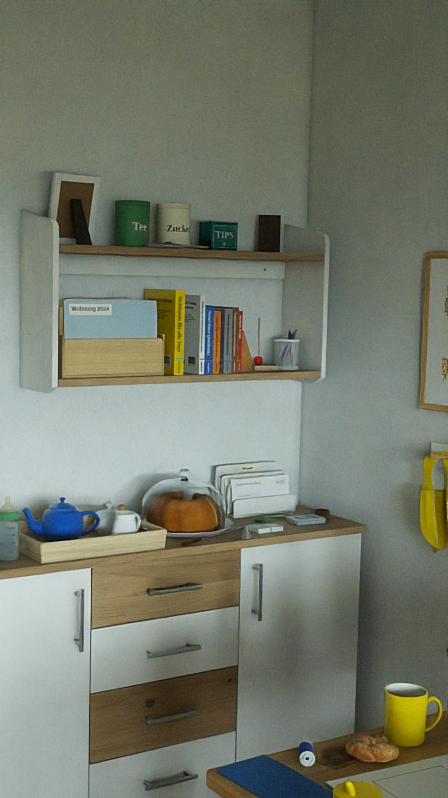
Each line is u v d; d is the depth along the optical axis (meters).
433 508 3.315
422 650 3.485
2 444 3.369
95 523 3.262
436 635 3.431
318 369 3.707
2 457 3.374
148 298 3.532
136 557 3.159
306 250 3.736
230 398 3.787
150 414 3.629
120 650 3.177
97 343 3.280
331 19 3.735
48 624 3.050
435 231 3.371
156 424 3.645
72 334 3.258
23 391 3.389
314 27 3.810
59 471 3.478
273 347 3.861
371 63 3.580
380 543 3.627
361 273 3.655
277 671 3.483
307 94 3.833
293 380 3.919
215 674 3.359
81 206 3.285
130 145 3.498
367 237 3.625
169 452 3.681
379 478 3.619
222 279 3.724
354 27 3.641
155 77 3.521
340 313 3.750
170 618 3.256
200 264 3.656
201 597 3.306
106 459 3.560
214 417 3.761
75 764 3.137
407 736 2.165
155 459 3.655
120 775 3.218
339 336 3.759
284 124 3.795
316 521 3.593
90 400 3.510
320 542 3.523
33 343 3.283
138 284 3.560
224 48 3.643
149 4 3.486
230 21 3.645
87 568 3.096
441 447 3.356
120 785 3.221
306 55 3.815
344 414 3.752
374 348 3.616
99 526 3.299
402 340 3.507
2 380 3.350
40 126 3.336
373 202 3.595
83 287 3.460
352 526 3.573
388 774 2.038
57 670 3.078
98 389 3.521
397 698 2.161
